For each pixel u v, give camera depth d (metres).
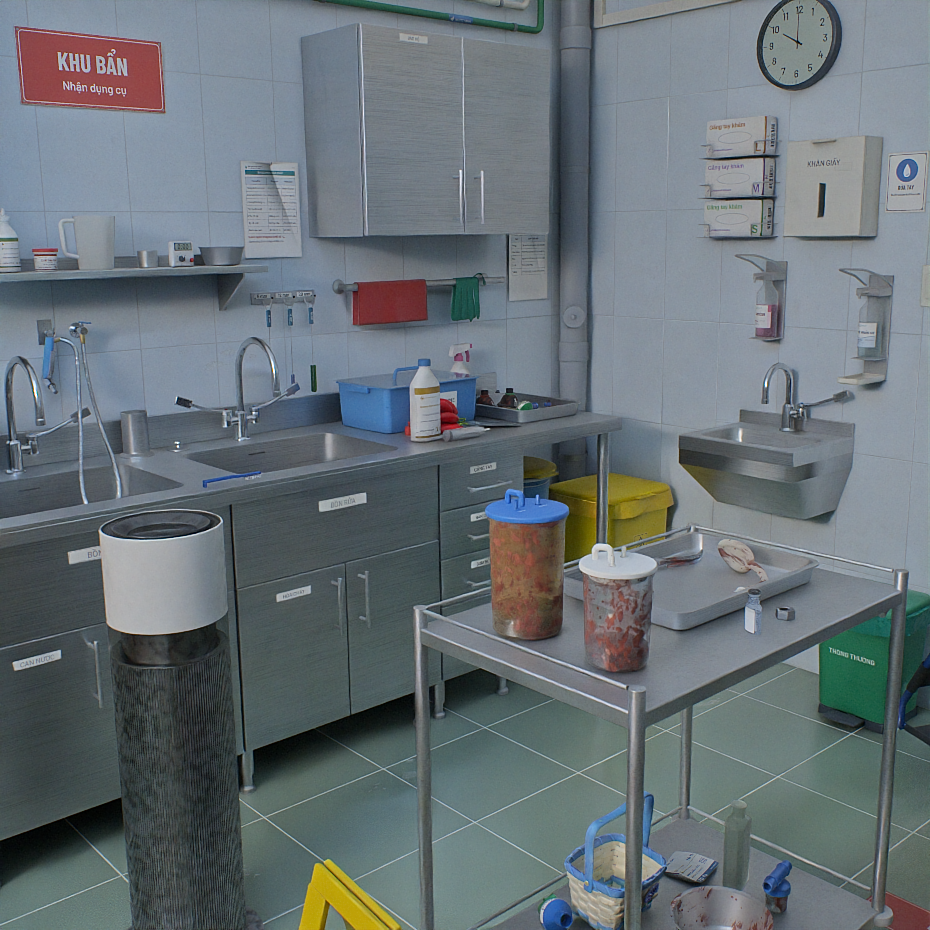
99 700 2.609
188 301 3.325
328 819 2.905
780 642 1.788
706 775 3.112
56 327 3.071
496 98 3.598
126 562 2.091
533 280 4.263
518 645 1.701
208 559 2.146
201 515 2.259
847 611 1.929
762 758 3.208
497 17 3.963
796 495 3.429
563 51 4.112
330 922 2.469
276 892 2.584
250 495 2.815
